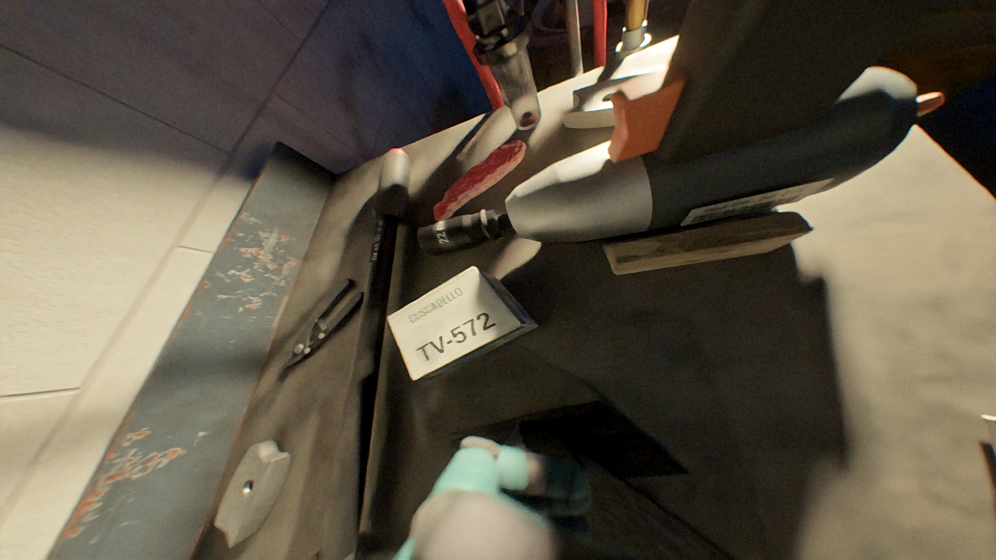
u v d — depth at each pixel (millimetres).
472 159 287
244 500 212
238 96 368
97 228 244
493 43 182
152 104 290
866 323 113
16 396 199
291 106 438
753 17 60
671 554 111
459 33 227
